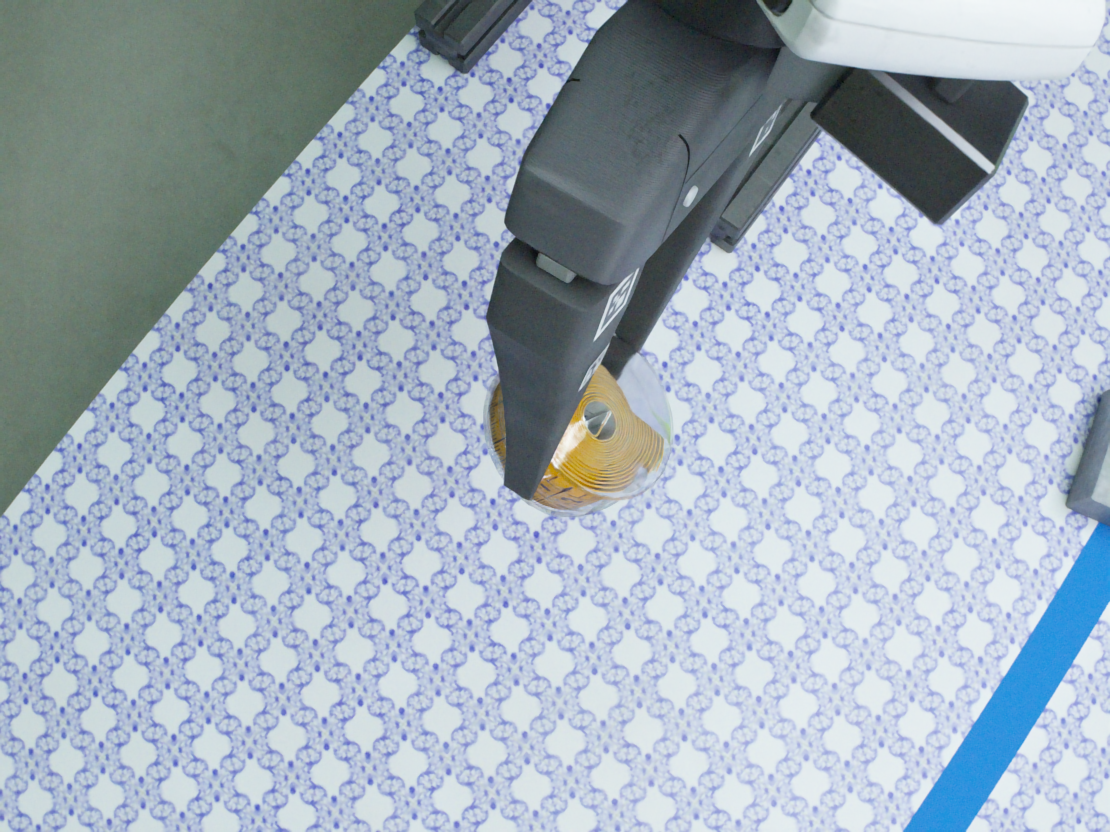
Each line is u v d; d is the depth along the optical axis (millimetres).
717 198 363
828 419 673
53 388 1477
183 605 647
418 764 628
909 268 694
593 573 652
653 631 645
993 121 259
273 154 1552
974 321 687
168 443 669
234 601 648
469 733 632
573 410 351
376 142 712
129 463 666
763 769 628
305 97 1572
